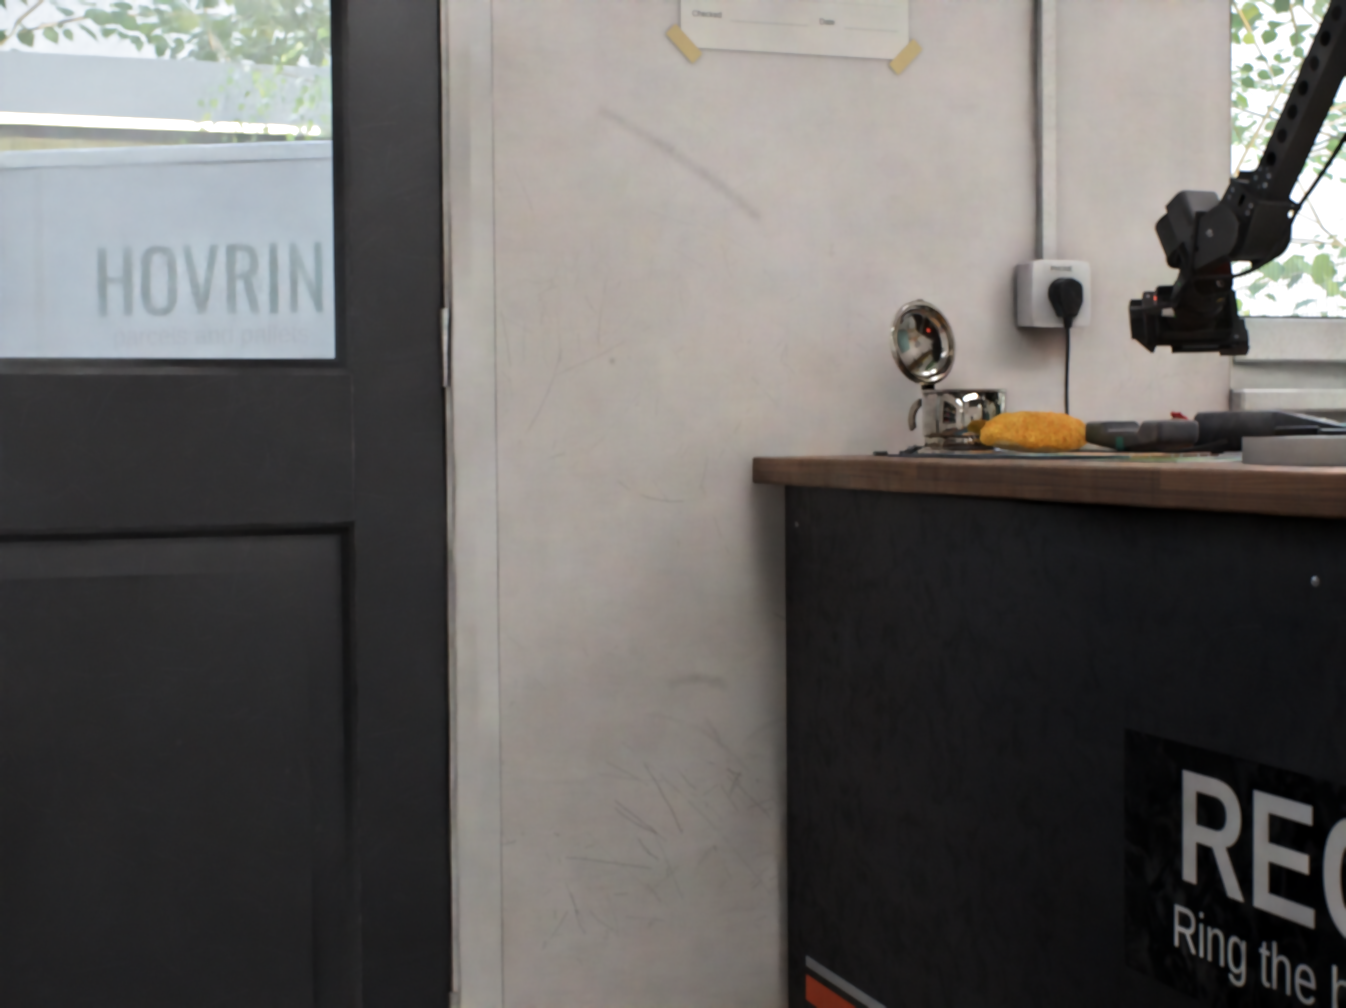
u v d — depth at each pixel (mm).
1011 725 1800
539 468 2273
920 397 2430
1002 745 1817
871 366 2407
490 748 2264
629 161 2298
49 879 2128
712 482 2343
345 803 2238
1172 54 2533
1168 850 1557
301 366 2202
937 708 1944
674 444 2326
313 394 2202
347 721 2232
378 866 2241
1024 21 2462
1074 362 2499
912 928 2008
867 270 2402
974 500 1861
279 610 2200
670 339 2321
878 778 2080
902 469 1914
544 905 2290
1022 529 1773
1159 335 2192
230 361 2183
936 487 1844
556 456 2280
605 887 2314
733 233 2343
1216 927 1496
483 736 2260
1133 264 2523
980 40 2443
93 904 2143
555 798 2291
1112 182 2510
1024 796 1779
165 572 2159
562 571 2286
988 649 1840
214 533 2178
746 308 2351
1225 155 2564
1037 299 2426
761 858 2378
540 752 2283
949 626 1916
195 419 2161
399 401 2234
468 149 2236
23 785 2116
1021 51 2462
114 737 2146
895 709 2037
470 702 2256
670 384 2323
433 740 2258
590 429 2292
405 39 2224
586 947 2308
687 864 2347
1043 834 1747
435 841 2262
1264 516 1430
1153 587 1571
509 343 2257
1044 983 1751
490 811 2266
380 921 2244
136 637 2150
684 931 2348
